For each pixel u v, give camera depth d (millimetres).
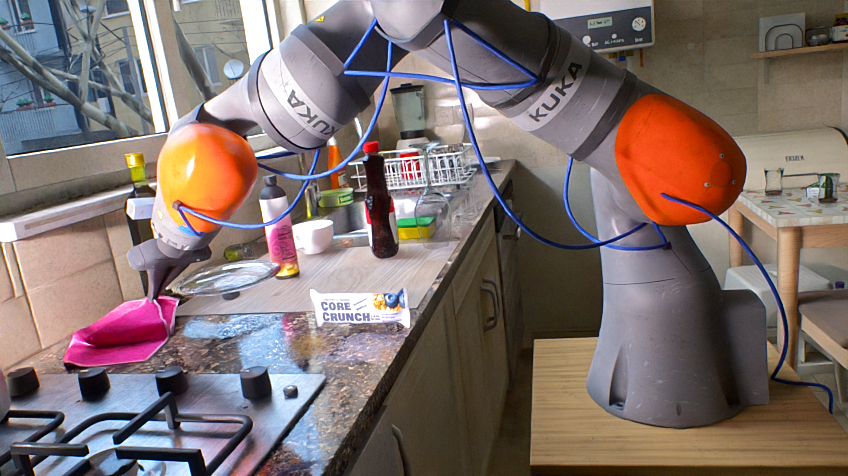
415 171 2091
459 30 673
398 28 683
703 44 2417
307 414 683
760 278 2213
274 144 1965
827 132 2230
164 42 1421
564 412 937
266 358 853
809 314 1831
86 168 1170
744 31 2372
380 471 717
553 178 2686
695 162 759
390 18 681
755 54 2318
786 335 822
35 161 1058
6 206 1023
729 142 775
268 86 756
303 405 694
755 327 877
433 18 652
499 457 2083
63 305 1041
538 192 2717
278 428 649
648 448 823
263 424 661
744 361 885
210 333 979
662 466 785
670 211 808
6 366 930
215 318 1050
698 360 860
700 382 859
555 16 2247
